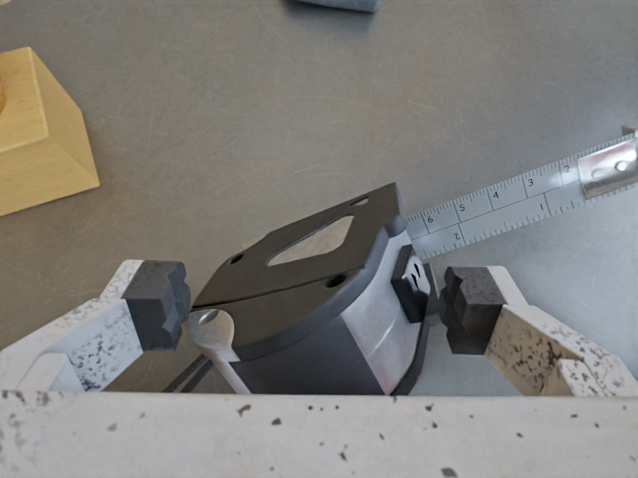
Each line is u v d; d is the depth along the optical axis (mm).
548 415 61
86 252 246
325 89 294
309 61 300
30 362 75
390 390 97
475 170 284
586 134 301
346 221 118
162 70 288
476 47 316
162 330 98
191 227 256
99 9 299
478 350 103
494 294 97
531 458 55
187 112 280
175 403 61
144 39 295
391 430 58
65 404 60
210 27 302
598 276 268
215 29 302
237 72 292
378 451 55
